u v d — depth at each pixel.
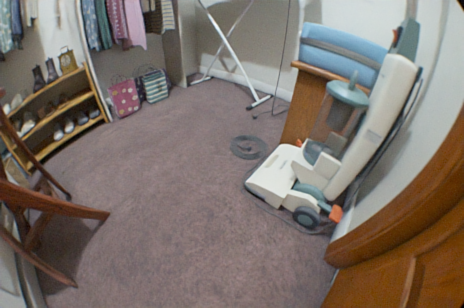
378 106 0.240
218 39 1.355
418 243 0.131
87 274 0.356
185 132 0.931
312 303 0.330
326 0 0.589
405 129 0.300
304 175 0.496
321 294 0.346
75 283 0.307
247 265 0.445
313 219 0.467
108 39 0.619
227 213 0.581
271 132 0.937
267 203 0.609
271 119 1.042
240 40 1.219
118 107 0.991
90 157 0.779
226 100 1.232
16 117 0.538
